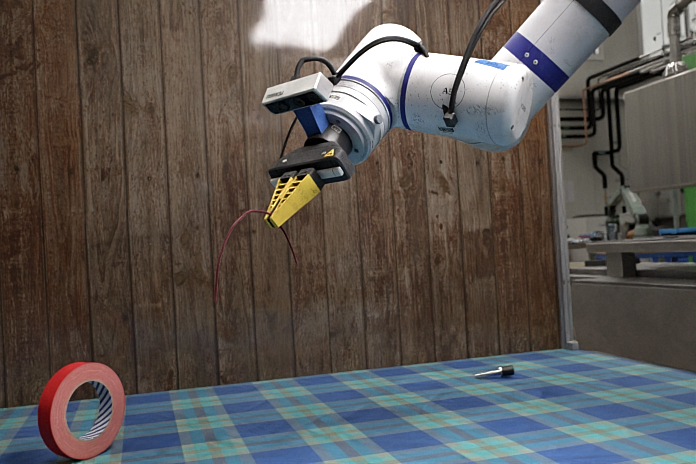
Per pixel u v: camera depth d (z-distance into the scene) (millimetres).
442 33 1565
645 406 1045
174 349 1381
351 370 1480
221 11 1428
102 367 959
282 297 1444
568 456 830
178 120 1397
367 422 1044
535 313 1607
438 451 879
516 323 1592
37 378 1309
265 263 1437
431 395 1204
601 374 1300
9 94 1312
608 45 10379
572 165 10140
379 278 1504
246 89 1438
